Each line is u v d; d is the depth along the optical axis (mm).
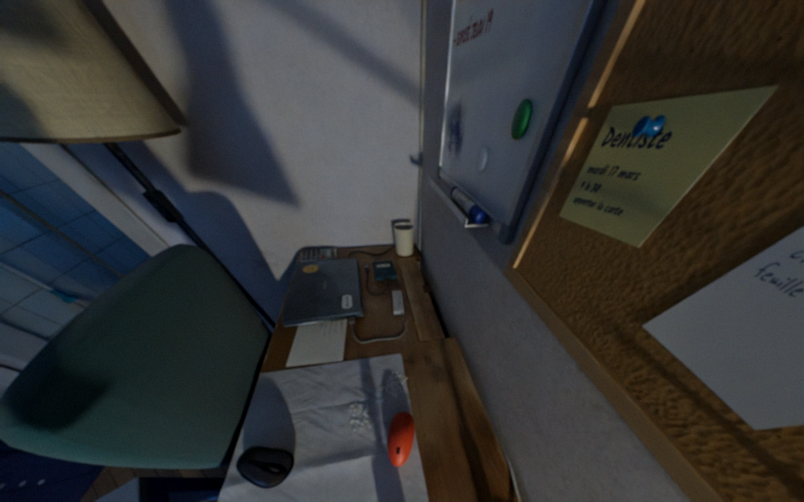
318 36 417
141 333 244
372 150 574
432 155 509
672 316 116
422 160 599
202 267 343
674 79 102
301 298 541
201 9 373
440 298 644
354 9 402
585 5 133
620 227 134
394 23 423
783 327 84
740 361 95
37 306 972
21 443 167
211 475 918
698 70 95
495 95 237
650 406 133
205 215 617
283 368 429
